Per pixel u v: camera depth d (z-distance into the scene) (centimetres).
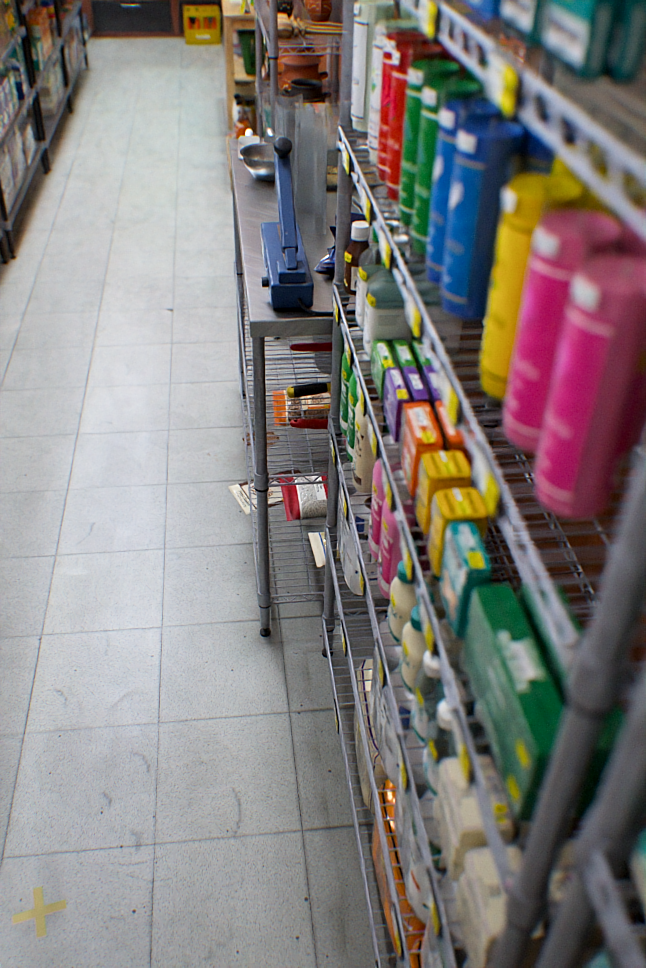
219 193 487.1
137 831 185.3
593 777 73.6
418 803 111.2
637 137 47.8
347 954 166.2
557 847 67.0
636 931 50.7
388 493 116.1
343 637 172.8
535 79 58.2
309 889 176.0
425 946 118.5
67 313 370.9
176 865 179.6
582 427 60.1
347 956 165.9
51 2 583.2
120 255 418.8
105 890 175.2
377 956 152.8
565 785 62.1
